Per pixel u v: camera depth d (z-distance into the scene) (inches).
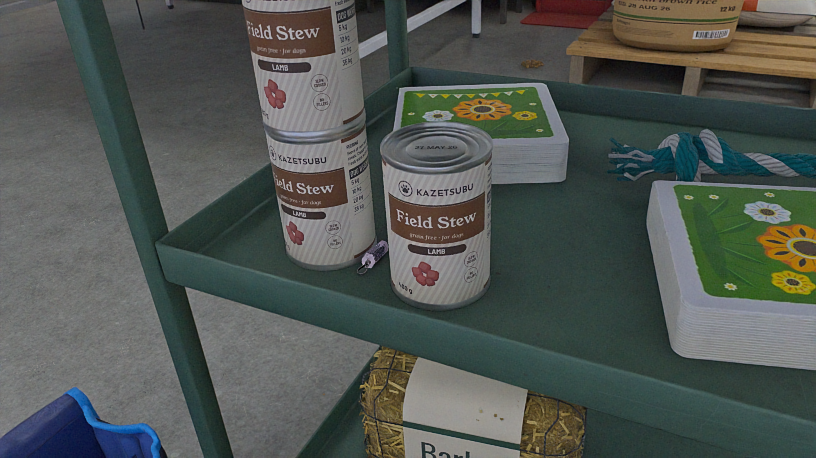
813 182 22.51
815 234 17.02
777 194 18.88
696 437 13.55
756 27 88.40
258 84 17.05
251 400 41.83
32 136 82.00
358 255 19.50
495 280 18.54
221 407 41.44
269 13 15.47
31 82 100.99
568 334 16.45
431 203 15.78
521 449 22.92
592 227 20.70
